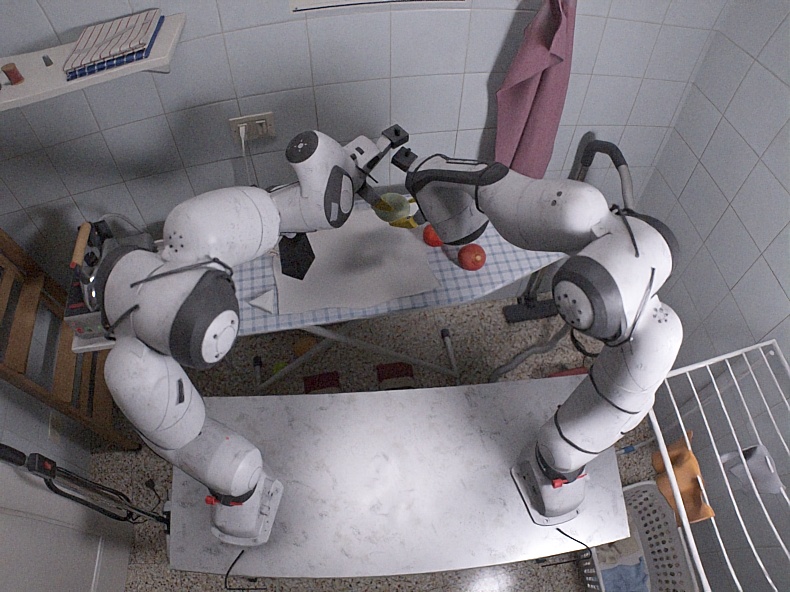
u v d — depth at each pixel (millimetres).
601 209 612
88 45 795
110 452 1818
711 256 1394
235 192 626
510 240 737
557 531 1007
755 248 1174
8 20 809
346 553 990
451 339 2138
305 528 1020
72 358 1500
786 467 1102
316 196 840
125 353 550
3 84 789
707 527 1457
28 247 1382
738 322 1291
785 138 990
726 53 1113
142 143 1190
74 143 1116
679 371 1037
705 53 1188
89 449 1807
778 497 1132
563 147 1493
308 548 994
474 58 1171
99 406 1653
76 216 1337
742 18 1035
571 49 1029
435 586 1577
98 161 1194
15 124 1005
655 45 1161
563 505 980
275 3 950
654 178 1648
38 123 1025
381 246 1292
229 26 973
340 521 1031
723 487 1378
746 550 1259
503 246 1295
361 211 1359
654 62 1215
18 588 1005
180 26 871
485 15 1061
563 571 1585
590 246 600
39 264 1465
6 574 972
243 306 1191
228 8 932
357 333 2153
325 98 1210
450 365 2070
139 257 562
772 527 820
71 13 828
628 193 1263
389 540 1008
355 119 1287
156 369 558
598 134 1459
